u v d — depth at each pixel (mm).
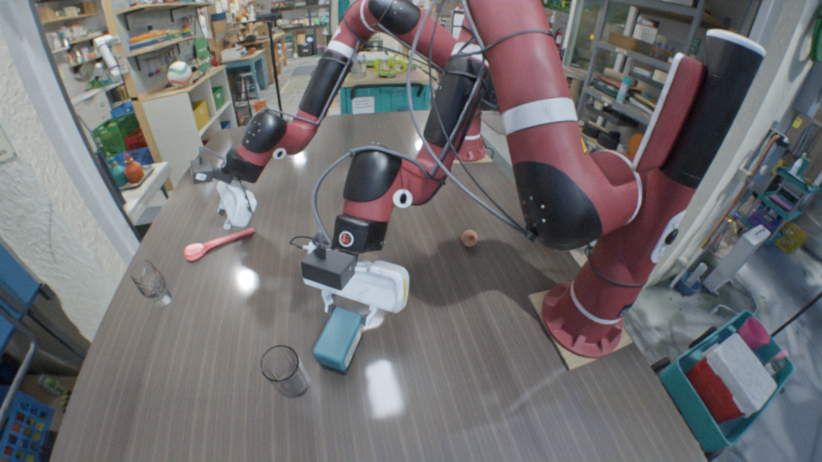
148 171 1164
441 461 409
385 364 544
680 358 942
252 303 624
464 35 508
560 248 391
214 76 2660
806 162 1683
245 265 708
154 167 1237
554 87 332
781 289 1669
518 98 350
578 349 547
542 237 393
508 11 330
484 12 350
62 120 496
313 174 1052
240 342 548
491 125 3731
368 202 478
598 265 498
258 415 442
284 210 887
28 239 515
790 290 1653
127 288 606
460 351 571
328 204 918
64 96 550
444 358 558
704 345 1081
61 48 2436
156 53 1830
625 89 1771
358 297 520
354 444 424
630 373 515
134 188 1088
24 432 559
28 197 452
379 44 4082
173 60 2224
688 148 309
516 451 418
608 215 361
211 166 619
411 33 632
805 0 499
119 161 2276
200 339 538
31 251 539
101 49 2635
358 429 445
